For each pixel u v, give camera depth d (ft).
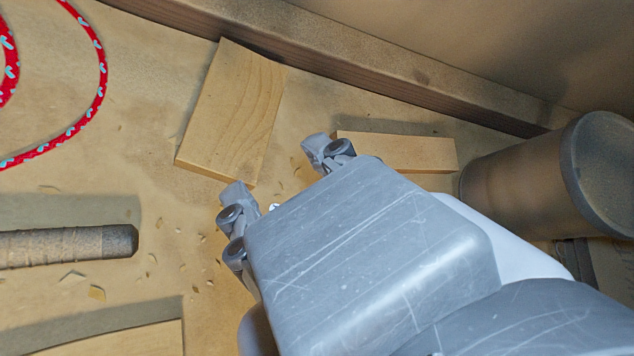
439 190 1.240
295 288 0.171
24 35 0.813
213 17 0.927
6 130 0.770
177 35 0.964
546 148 1.025
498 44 1.155
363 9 1.039
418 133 1.259
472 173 1.249
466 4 1.006
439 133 1.302
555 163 0.982
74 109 0.823
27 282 0.727
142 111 0.883
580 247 1.412
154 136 0.882
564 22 1.071
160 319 0.801
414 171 1.173
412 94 1.229
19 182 0.756
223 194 0.539
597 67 1.267
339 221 0.195
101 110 0.845
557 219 1.016
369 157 0.234
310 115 1.086
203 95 0.891
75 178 0.793
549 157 1.002
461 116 1.362
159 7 0.907
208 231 0.886
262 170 0.981
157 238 0.834
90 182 0.803
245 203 0.507
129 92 0.876
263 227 0.222
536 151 1.050
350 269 0.165
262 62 0.982
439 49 1.190
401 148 1.139
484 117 1.361
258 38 0.995
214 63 0.922
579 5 1.021
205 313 0.842
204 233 0.881
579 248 1.403
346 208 0.201
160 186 0.862
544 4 1.009
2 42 0.785
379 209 0.189
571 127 0.980
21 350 0.709
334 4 1.027
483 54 1.204
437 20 1.067
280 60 1.085
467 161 1.332
